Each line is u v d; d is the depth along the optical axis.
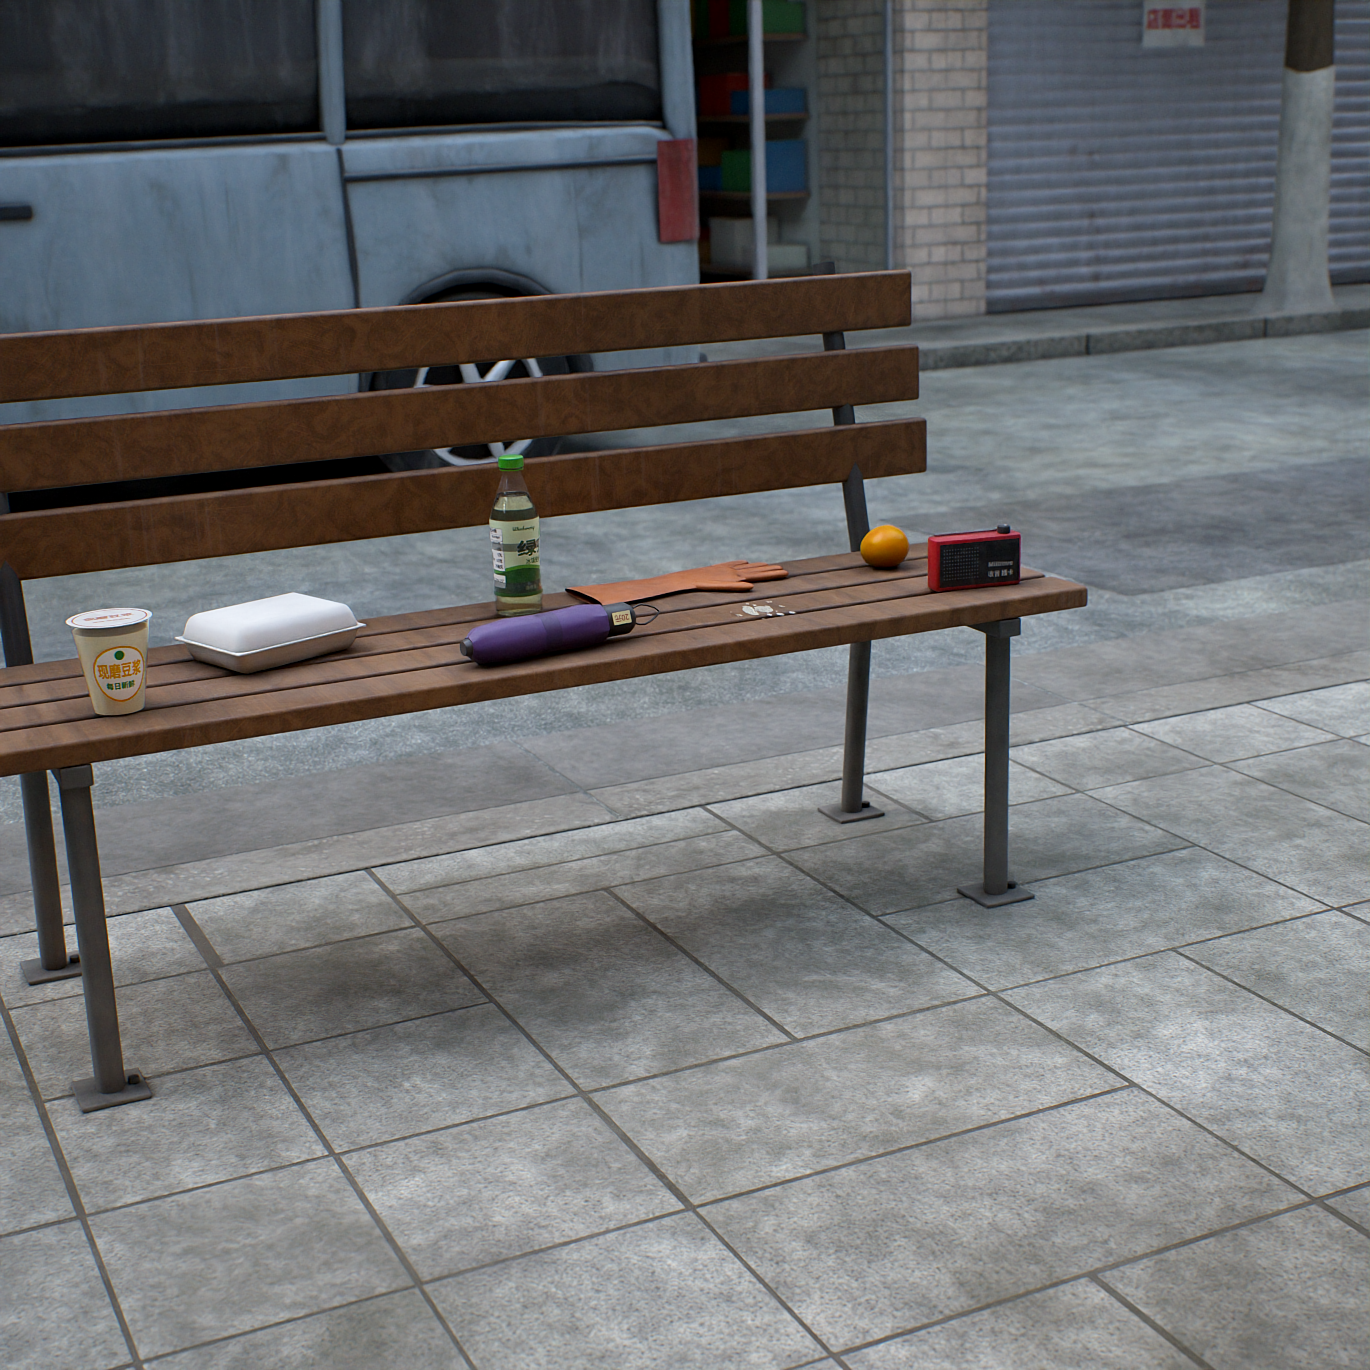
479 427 2.827
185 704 2.393
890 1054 2.420
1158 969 2.632
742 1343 1.862
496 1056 2.449
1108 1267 1.966
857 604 2.766
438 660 2.531
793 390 3.028
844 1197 2.105
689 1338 1.872
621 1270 1.986
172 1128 2.299
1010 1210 2.070
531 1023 2.536
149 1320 1.929
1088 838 3.107
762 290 2.992
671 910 2.881
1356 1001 2.520
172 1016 2.590
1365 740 3.533
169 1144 2.263
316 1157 2.226
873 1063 2.399
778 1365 1.828
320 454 2.738
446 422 2.805
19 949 2.821
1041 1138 2.212
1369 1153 2.158
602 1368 1.832
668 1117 2.286
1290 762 3.431
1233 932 2.744
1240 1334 1.851
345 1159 2.218
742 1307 1.918
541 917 2.872
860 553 3.060
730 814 3.267
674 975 2.663
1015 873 2.976
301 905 2.946
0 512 2.570
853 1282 1.953
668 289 2.927
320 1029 2.539
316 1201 2.133
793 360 3.016
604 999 2.598
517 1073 2.403
